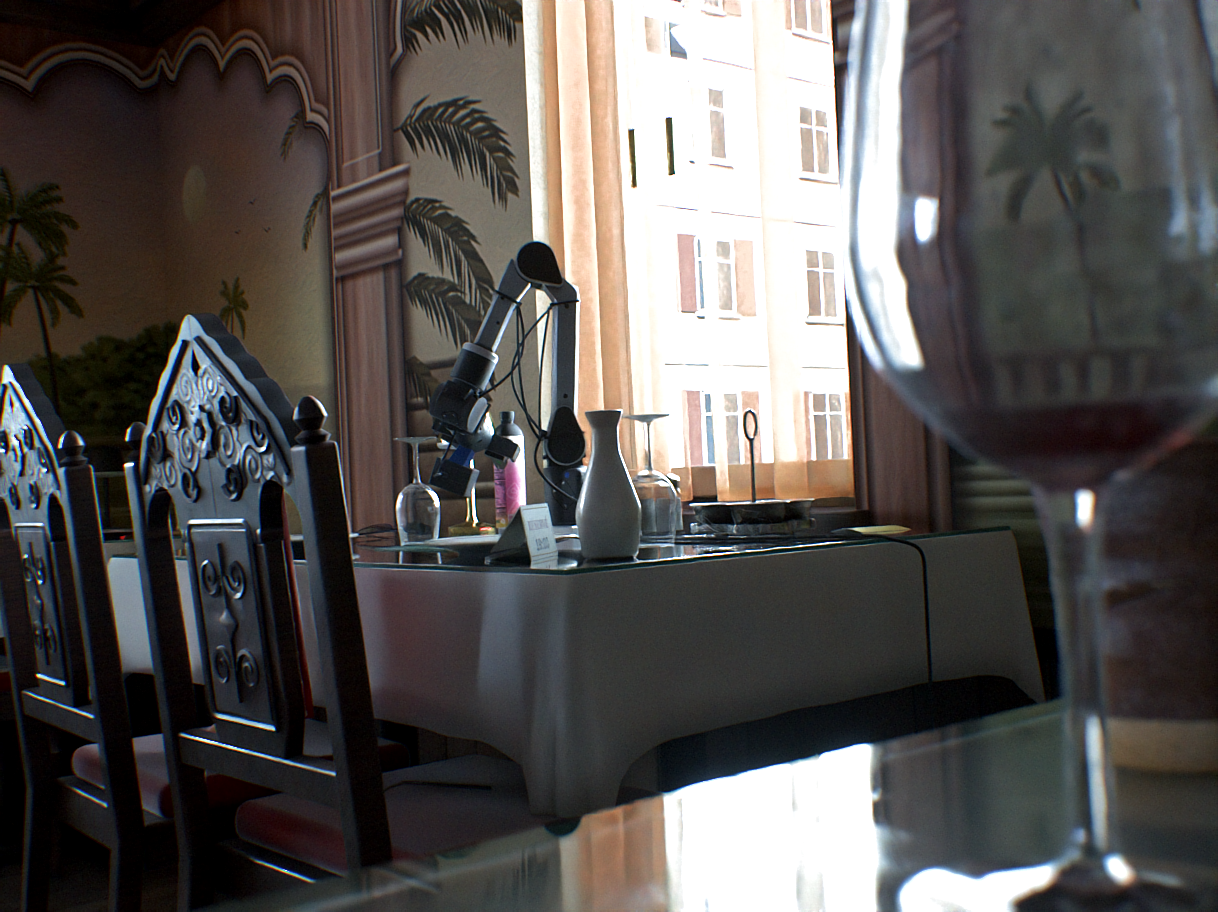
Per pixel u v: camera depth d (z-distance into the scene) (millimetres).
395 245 3057
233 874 1605
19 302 3770
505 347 2747
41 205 3820
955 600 1705
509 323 2735
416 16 2969
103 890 2979
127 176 3978
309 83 3342
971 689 1917
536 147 2684
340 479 1301
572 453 2106
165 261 4036
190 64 3868
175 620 1608
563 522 2114
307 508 1290
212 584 1471
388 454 3101
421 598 1515
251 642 1423
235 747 1491
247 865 1578
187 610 2000
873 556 1618
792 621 1525
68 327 3851
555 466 2126
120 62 3980
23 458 1852
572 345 2130
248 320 3628
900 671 1633
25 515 1885
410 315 3016
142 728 3933
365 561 1772
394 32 3039
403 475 3054
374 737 1312
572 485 2103
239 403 1378
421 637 1515
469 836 1438
